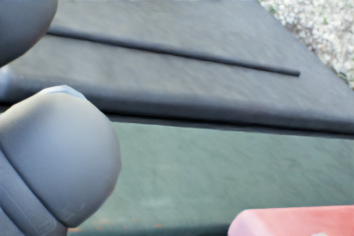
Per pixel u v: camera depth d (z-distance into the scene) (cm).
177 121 102.8
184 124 103.7
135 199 73.7
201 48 113.2
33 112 11.1
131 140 82.6
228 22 134.6
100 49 97.7
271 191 89.9
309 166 101.5
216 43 118.4
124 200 72.6
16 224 10.9
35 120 11.0
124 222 69.7
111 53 98.4
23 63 84.3
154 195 76.0
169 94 98.0
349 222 71.5
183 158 85.3
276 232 62.9
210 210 79.2
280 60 128.1
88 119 11.3
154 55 105.2
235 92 109.5
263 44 130.4
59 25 94.2
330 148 110.7
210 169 86.5
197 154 87.8
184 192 79.5
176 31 113.6
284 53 136.8
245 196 85.6
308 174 99.3
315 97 126.0
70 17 97.8
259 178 91.0
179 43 110.2
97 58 95.1
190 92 101.4
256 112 110.7
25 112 11.2
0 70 81.6
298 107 118.3
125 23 105.8
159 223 72.7
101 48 98.1
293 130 121.4
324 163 105.0
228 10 140.5
